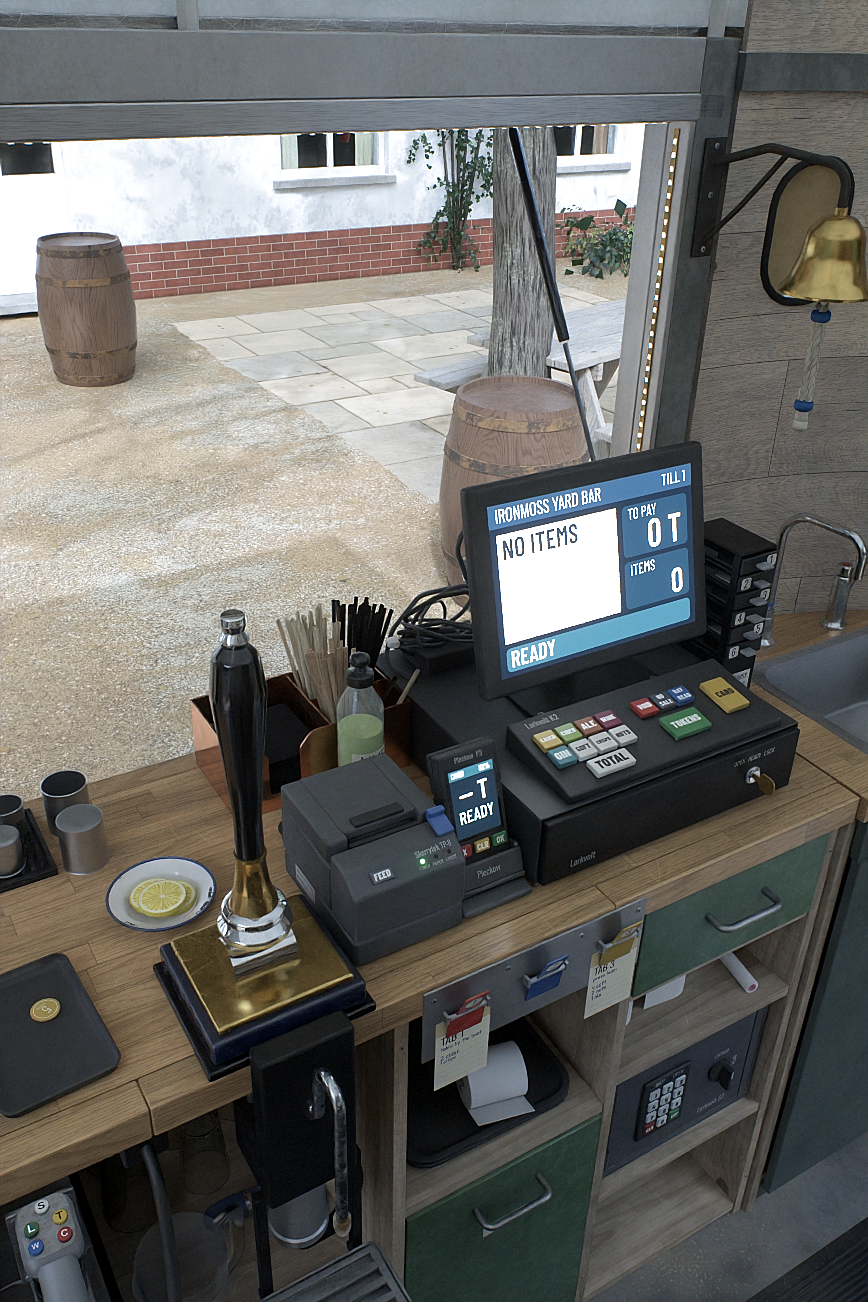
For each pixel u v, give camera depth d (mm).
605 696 1403
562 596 1366
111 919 1233
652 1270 1821
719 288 1590
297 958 1122
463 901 1253
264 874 1069
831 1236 1878
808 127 1529
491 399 4482
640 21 1383
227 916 1080
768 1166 1862
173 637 4523
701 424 1692
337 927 1186
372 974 1171
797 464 1799
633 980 1404
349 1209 1243
